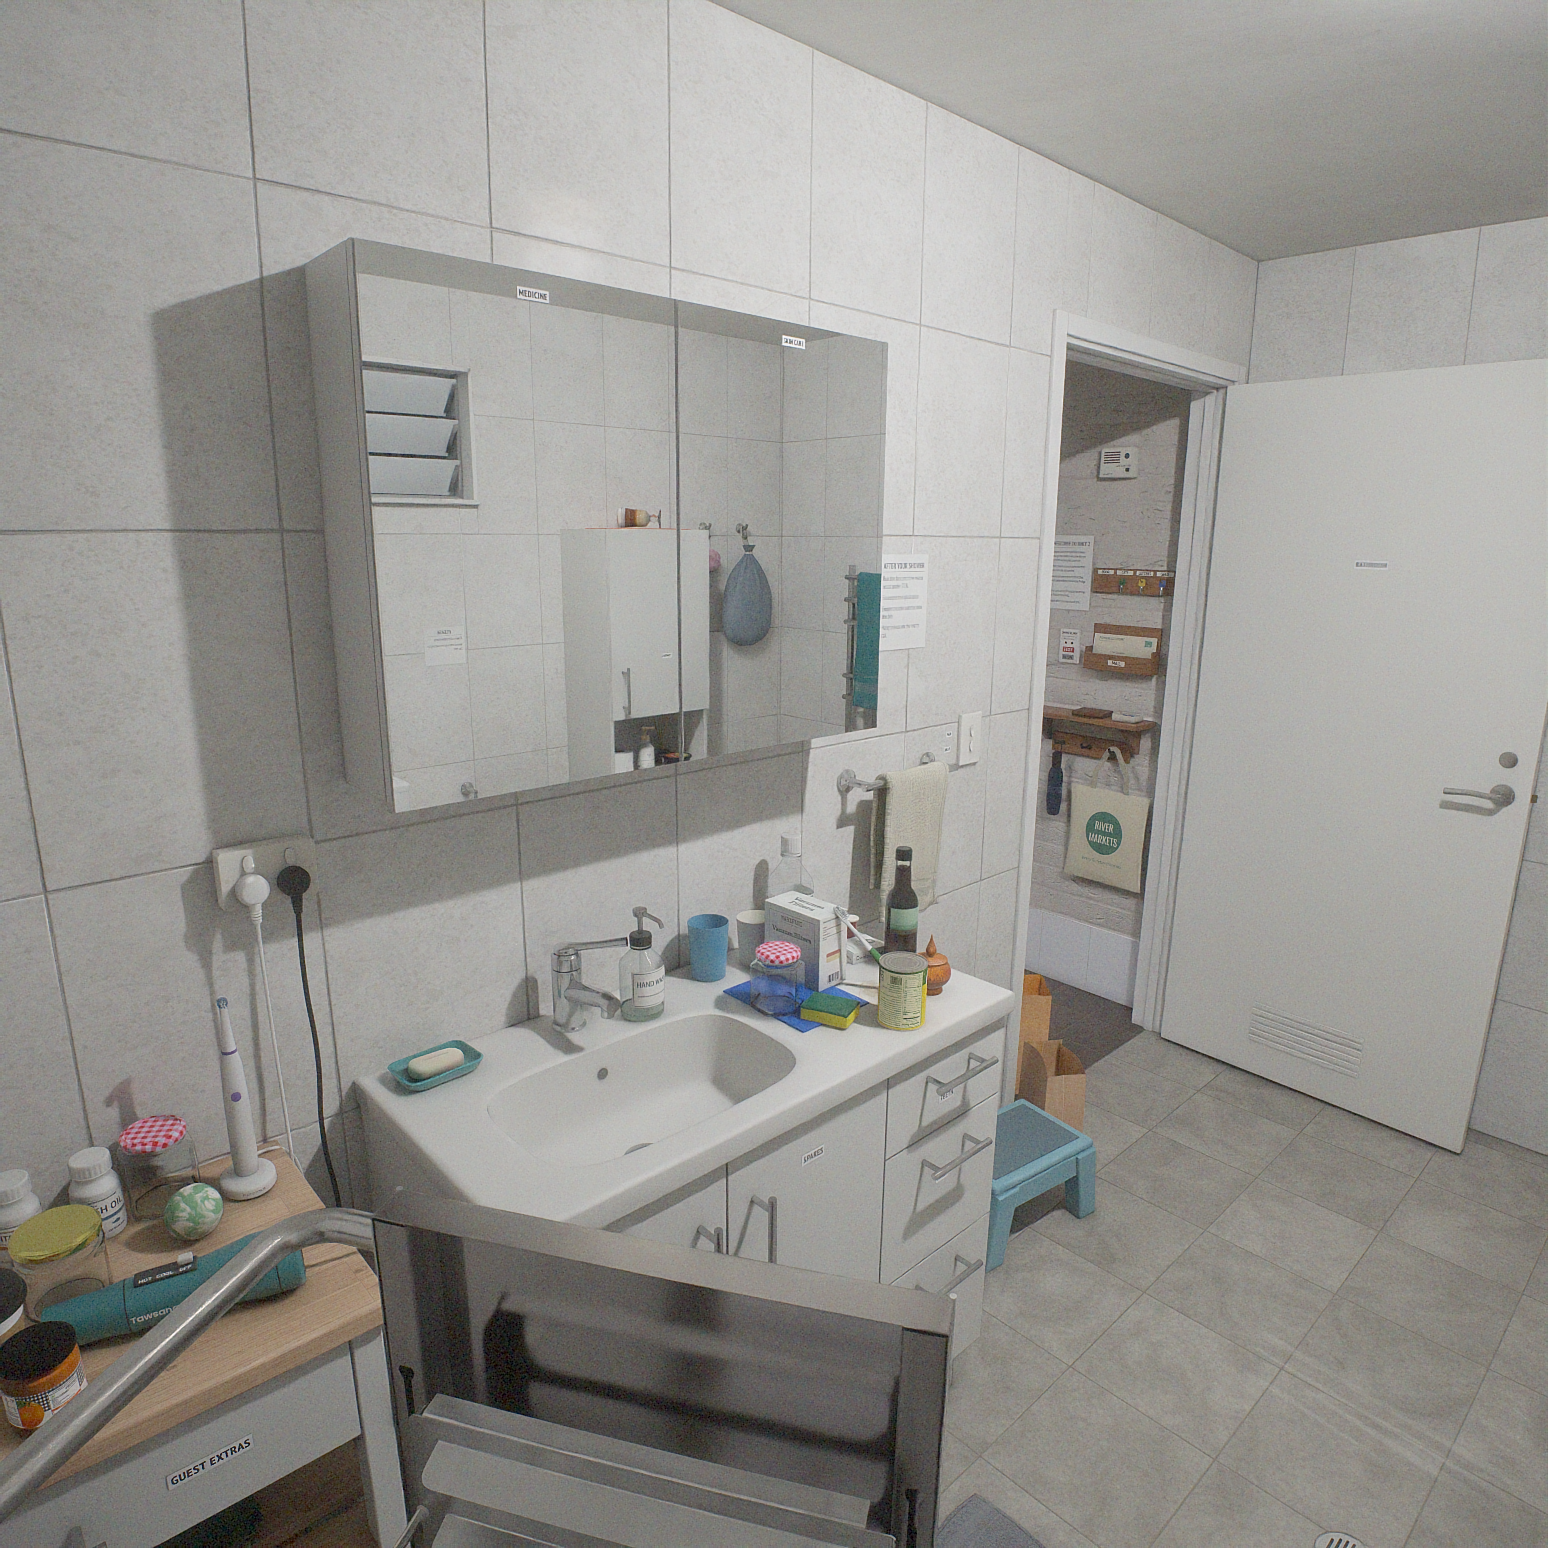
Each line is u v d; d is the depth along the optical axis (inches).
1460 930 100.52
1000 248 80.32
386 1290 28.34
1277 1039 116.83
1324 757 108.51
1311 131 75.12
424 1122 50.99
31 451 40.49
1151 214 94.74
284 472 47.39
